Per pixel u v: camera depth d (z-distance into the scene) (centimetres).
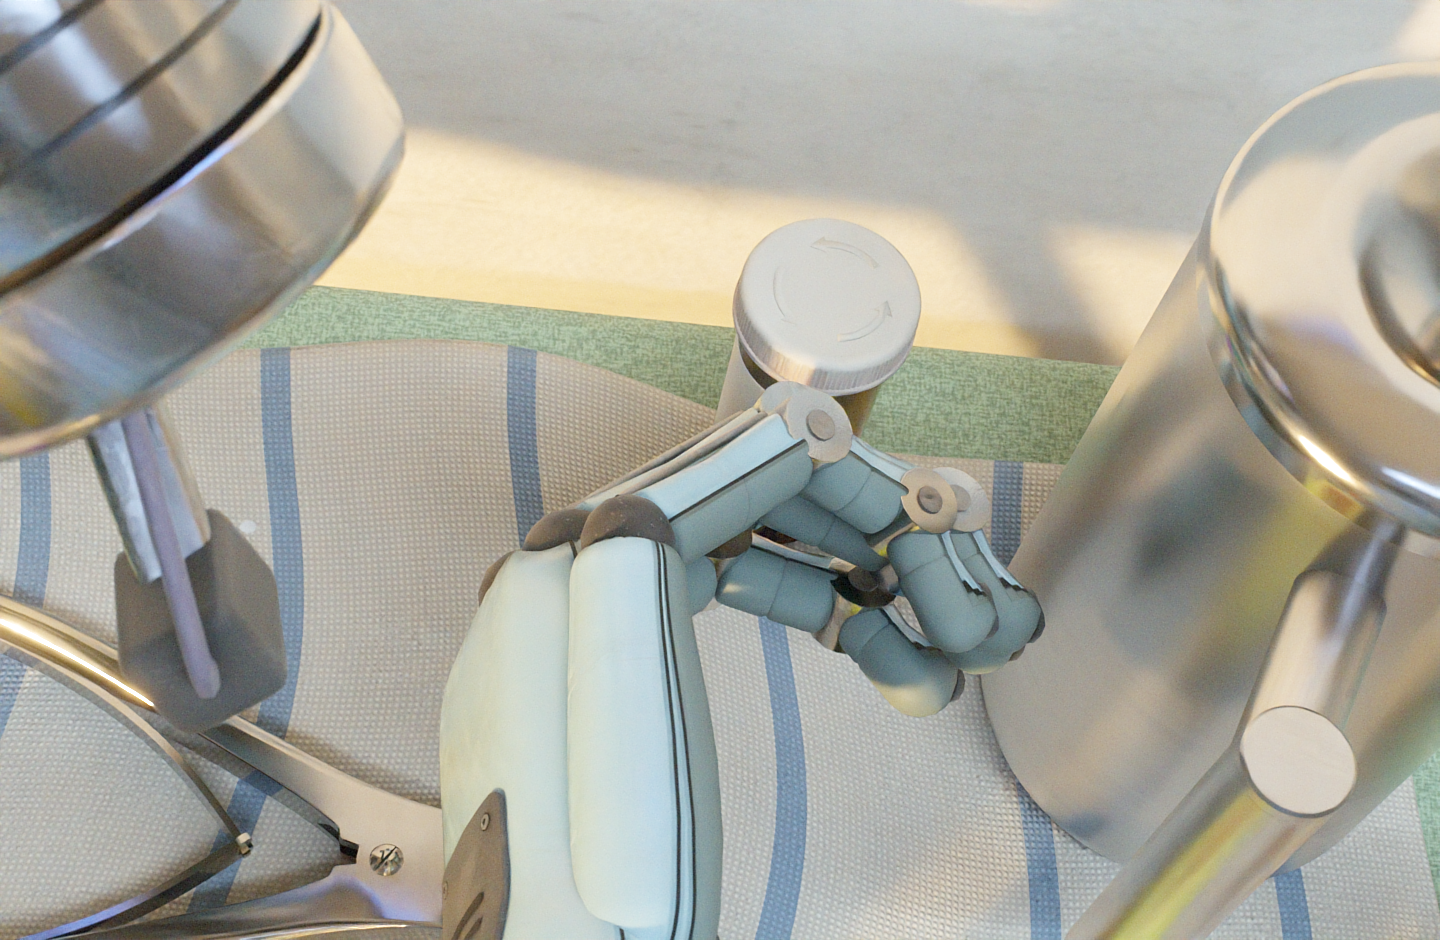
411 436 62.4
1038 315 87.3
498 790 43.6
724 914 57.6
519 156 80.5
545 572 45.3
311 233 26.8
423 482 61.9
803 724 60.0
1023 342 88.9
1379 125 45.6
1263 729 42.6
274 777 56.0
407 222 84.0
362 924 54.6
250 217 26.3
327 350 63.3
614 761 41.7
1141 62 74.9
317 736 58.5
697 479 45.6
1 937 55.4
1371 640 45.0
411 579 60.6
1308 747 42.5
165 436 35.1
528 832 42.5
